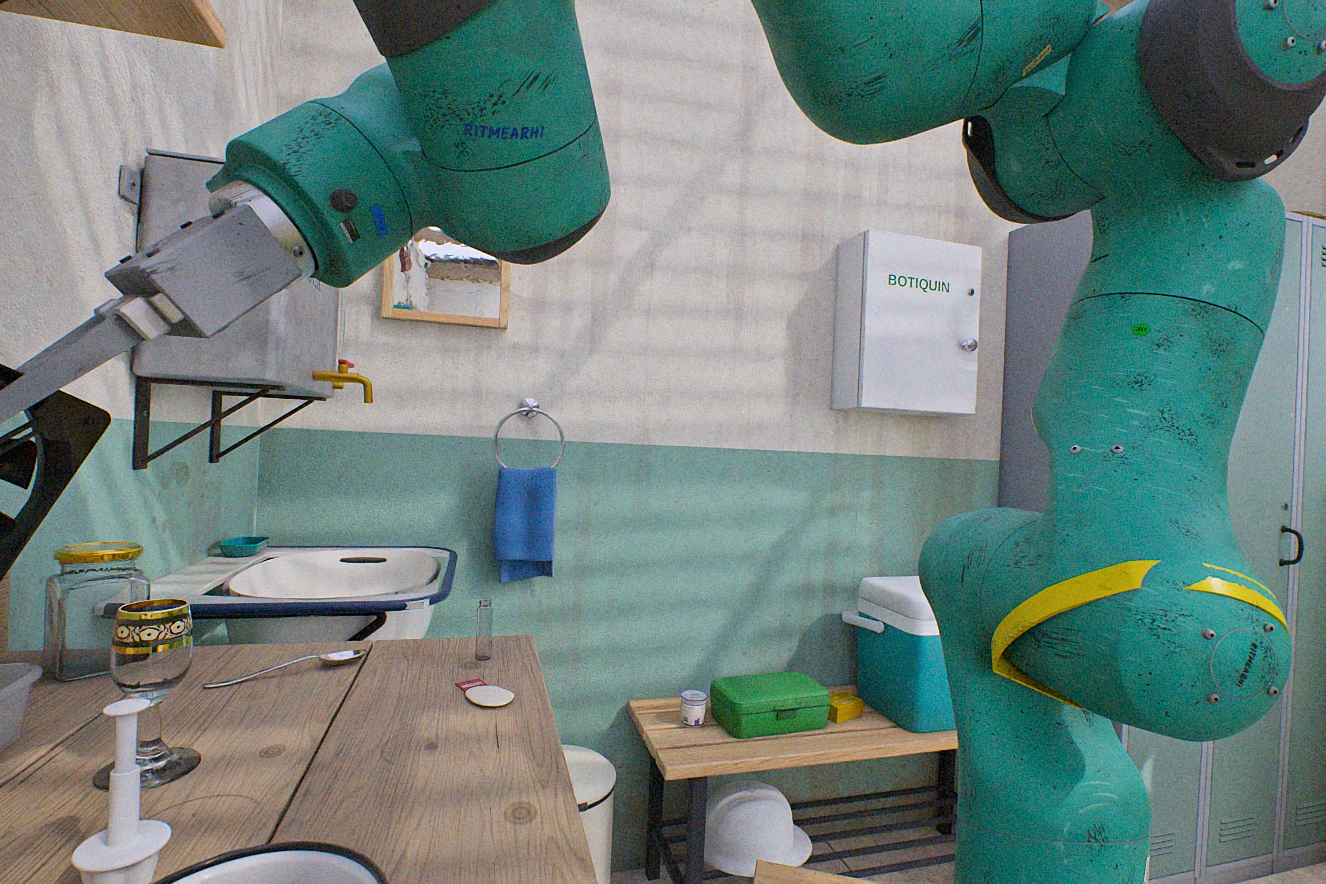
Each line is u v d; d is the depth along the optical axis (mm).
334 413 1414
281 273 311
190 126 990
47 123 669
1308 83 315
